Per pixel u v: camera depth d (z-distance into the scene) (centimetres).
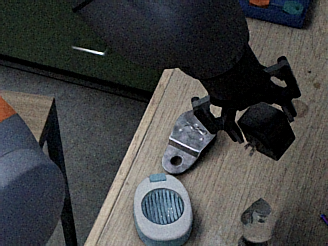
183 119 114.5
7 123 52.7
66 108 240.0
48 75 248.8
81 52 222.0
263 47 124.9
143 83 221.8
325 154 111.6
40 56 232.0
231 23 78.3
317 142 113.0
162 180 108.1
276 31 126.7
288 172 110.6
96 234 108.6
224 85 86.1
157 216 105.6
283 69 87.8
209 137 112.2
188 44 73.4
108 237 108.0
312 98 117.8
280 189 109.1
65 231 176.2
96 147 229.9
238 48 81.1
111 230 108.6
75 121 236.6
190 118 114.4
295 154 112.2
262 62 123.1
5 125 52.5
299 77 120.5
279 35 126.1
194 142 112.3
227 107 92.8
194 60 80.8
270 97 90.9
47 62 233.1
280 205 107.6
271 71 88.8
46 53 229.5
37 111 135.6
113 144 229.8
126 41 74.1
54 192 53.1
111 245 107.2
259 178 110.6
